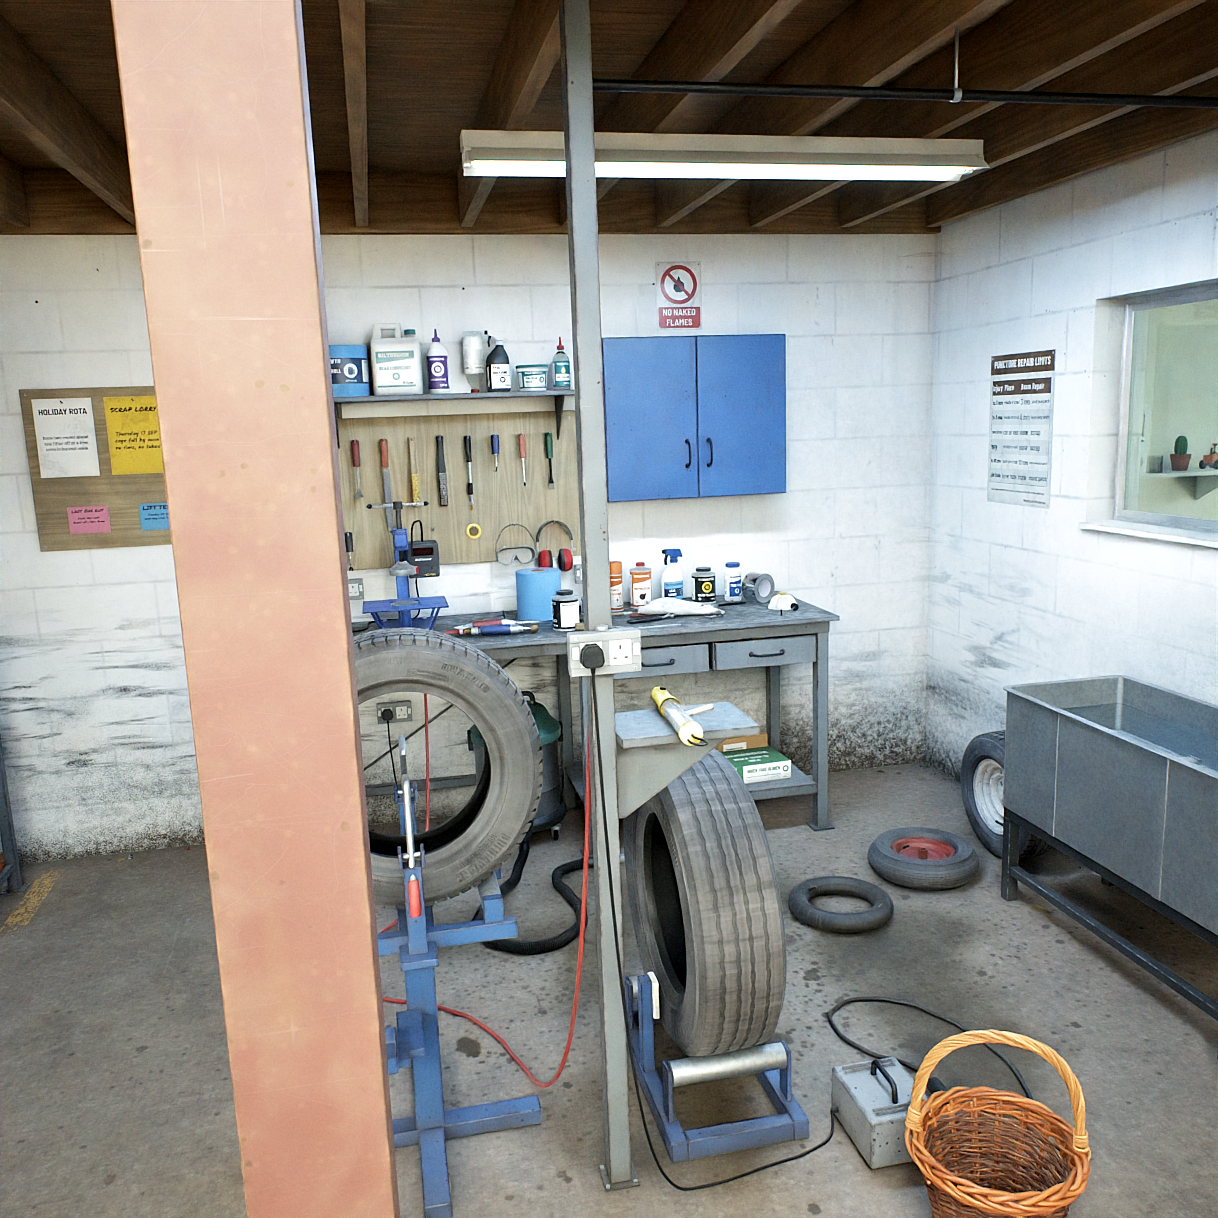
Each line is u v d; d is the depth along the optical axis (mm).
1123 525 3660
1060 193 3812
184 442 633
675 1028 2562
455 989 3218
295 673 670
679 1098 2667
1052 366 3925
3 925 3751
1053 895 3404
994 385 4297
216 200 614
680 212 4041
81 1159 2524
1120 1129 2495
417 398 4088
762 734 4619
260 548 653
